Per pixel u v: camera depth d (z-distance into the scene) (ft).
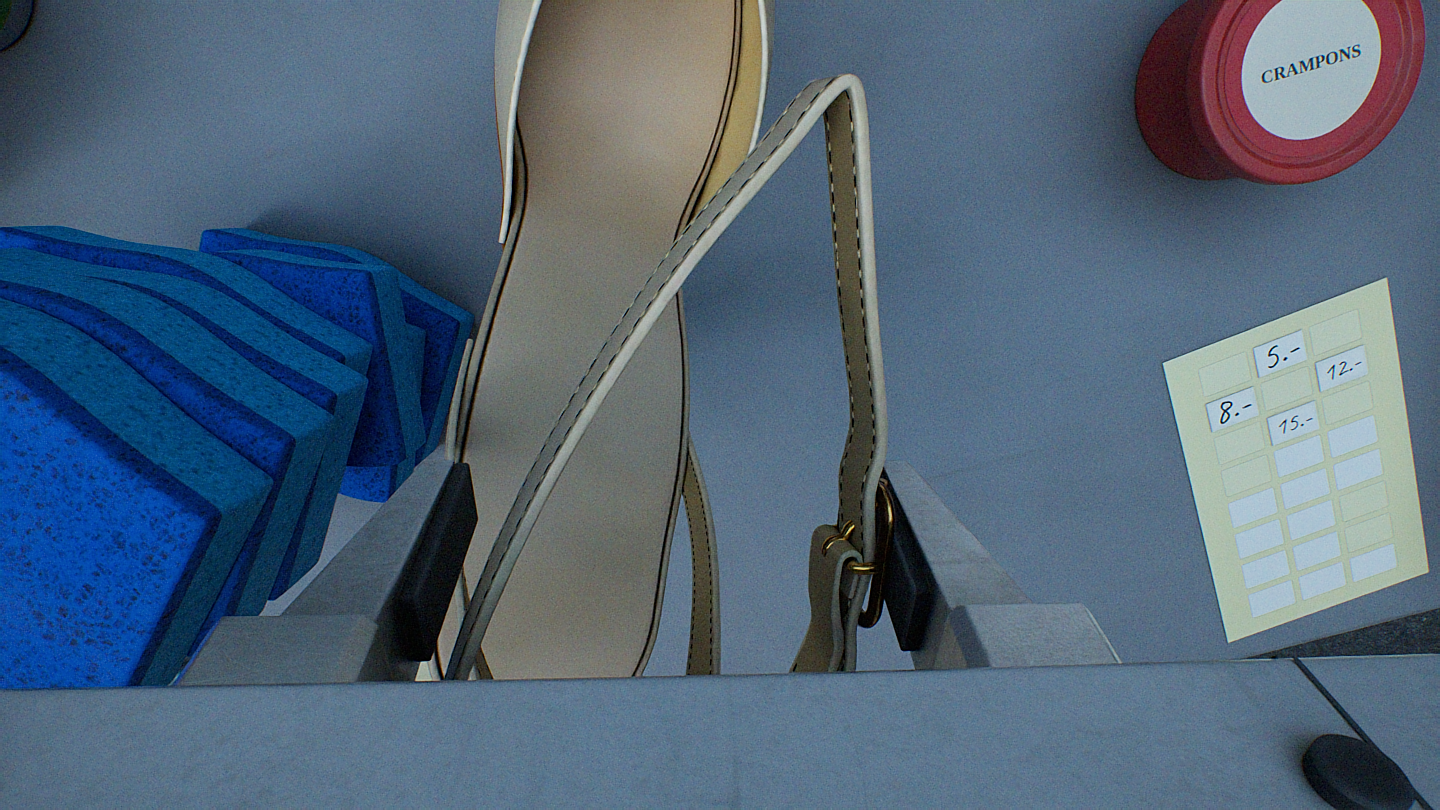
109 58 0.967
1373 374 1.114
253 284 0.762
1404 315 1.092
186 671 0.222
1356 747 0.173
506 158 0.595
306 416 0.622
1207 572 1.203
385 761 0.165
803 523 1.166
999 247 1.055
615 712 0.179
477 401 0.537
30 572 0.502
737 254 1.051
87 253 0.699
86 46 0.963
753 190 0.252
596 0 0.684
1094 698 0.189
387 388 0.833
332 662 0.228
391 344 0.846
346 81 0.980
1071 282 1.070
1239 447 1.142
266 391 0.616
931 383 1.108
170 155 1.001
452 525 0.320
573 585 0.545
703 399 1.108
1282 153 0.873
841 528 0.347
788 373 1.100
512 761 0.167
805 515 1.162
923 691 0.188
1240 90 0.853
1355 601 1.223
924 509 0.326
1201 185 1.036
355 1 0.954
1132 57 0.989
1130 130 1.014
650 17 0.701
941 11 0.970
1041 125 1.011
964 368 1.102
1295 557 1.196
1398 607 1.228
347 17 0.959
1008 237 1.051
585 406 0.258
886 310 1.077
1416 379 1.119
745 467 1.139
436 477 0.332
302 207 1.023
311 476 0.656
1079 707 0.186
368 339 0.813
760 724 0.178
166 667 0.581
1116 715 0.185
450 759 0.167
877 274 1.062
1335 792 0.165
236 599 0.621
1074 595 1.210
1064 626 0.254
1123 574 1.201
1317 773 0.168
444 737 0.171
